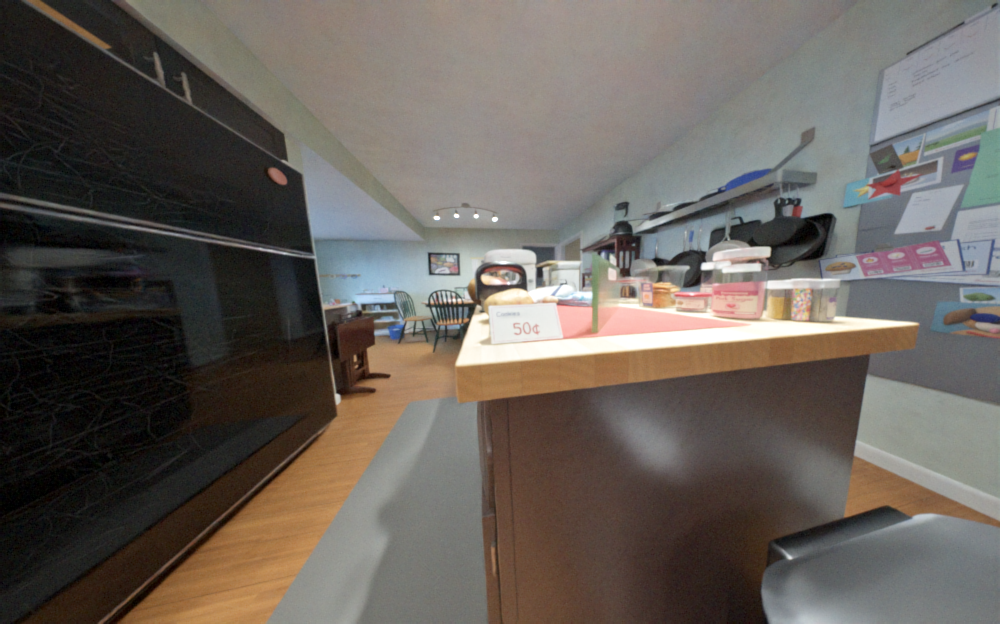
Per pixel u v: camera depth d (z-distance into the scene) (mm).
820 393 278
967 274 646
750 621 304
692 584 274
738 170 1211
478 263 3797
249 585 532
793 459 283
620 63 1010
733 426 257
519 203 2676
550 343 218
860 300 835
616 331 258
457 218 3183
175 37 683
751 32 899
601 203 2582
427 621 458
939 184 681
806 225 856
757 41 933
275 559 582
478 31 868
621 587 253
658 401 233
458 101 1190
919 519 236
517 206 2774
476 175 1980
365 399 1427
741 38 920
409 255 3582
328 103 1179
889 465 793
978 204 628
